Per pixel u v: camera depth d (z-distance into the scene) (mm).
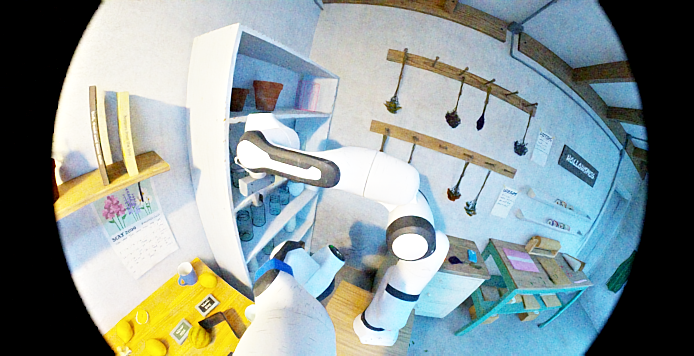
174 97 406
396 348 487
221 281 593
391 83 1118
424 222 295
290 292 188
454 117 923
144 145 334
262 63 793
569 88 622
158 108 355
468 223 1256
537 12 377
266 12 628
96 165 154
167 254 453
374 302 520
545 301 766
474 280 930
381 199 346
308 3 875
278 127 416
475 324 883
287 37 877
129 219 283
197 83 410
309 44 1129
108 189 151
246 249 739
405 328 586
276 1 639
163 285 399
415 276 364
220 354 291
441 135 1132
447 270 941
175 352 190
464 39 862
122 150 214
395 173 325
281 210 1123
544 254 945
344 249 1684
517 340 724
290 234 1380
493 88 895
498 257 1031
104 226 174
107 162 195
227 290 566
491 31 743
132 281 247
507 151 1003
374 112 1214
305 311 153
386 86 1134
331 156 328
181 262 538
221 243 651
